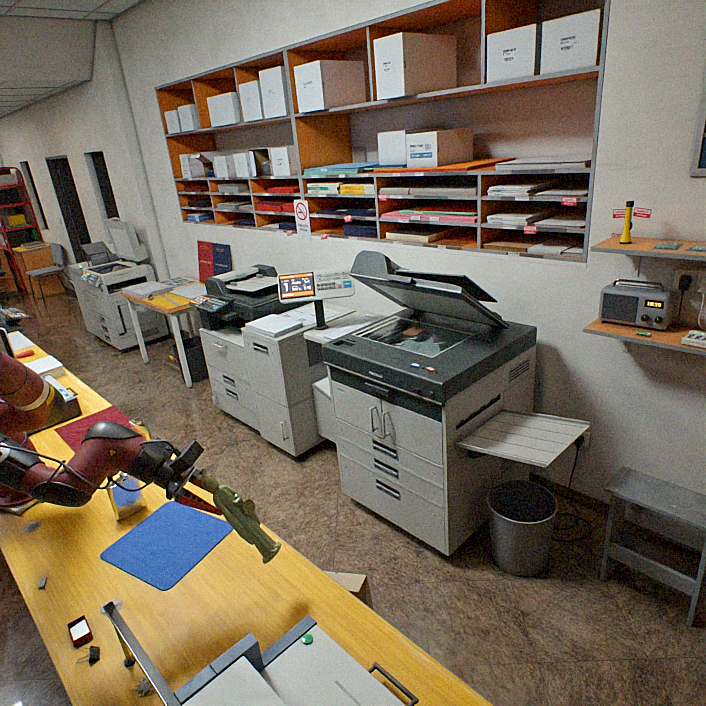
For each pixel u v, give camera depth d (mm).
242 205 4251
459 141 2816
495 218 2555
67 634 1199
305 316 3285
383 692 935
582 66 2050
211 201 4425
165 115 4465
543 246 2480
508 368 2369
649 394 2276
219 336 3569
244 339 3227
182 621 1202
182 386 4567
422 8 2447
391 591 2327
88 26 4598
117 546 1451
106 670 1106
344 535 2680
